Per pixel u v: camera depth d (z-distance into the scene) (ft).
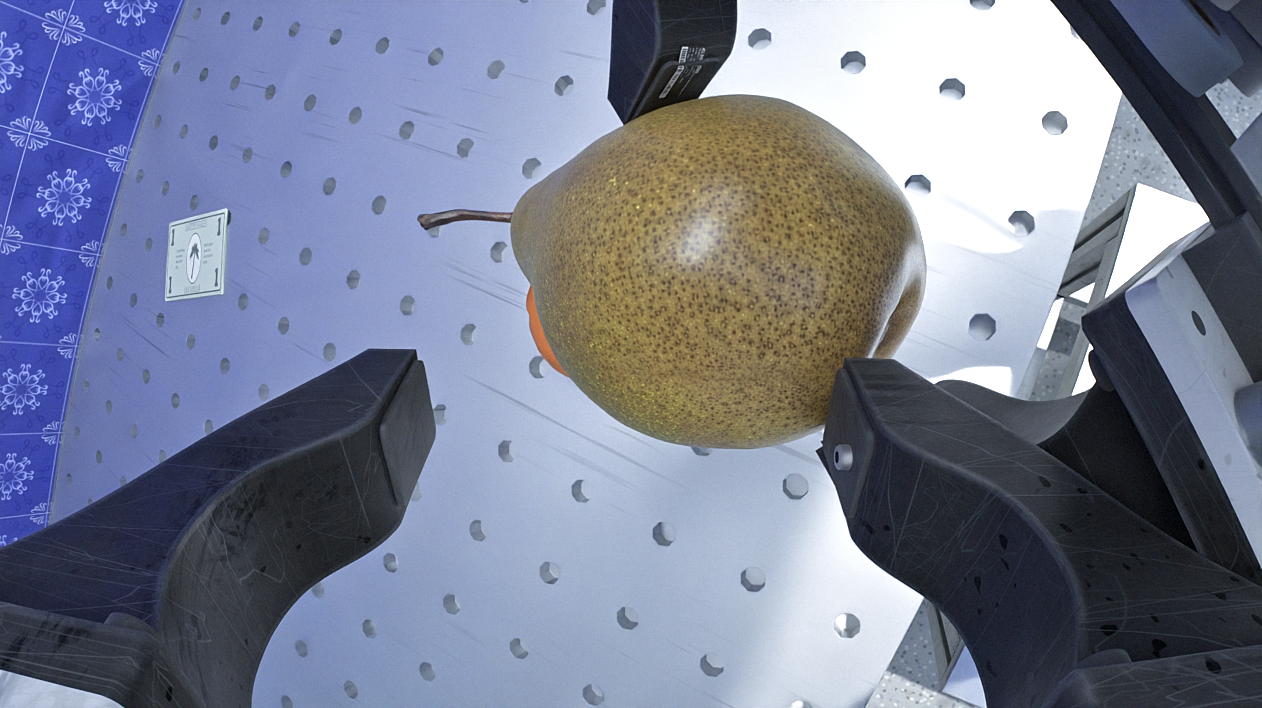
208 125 1.616
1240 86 0.219
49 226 1.614
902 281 0.387
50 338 1.729
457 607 1.297
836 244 0.361
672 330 0.379
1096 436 0.254
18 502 1.776
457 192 1.290
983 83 0.937
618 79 0.460
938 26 0.963
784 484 1.055
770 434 0.415
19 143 1.455
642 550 1.120
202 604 0.223
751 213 0.359
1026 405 0.351
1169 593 0.186
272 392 1.469
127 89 1.666
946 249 0.956
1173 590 0.187
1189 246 0.218
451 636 1.261
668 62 0.426
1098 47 0.227
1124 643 0.171
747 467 1.059
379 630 1.330
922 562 0.282
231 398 1.526
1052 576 0.209
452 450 1.271
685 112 0.409
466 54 1.298
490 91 1.271
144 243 1.707
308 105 1.485
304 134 1.466
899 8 0.986
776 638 1.029
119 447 1.725
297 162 1.470
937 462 0.259
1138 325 0.202
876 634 0.971
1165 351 0.196
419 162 1.330
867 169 0.394
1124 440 0.243
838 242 0.361
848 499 0.313
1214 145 0.204
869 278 0.366
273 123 1.511
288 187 1.477
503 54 1.264
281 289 1.469
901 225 0.387
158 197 1.691
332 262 1.410
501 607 1.220
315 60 1.468
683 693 1.082
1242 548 0.186
